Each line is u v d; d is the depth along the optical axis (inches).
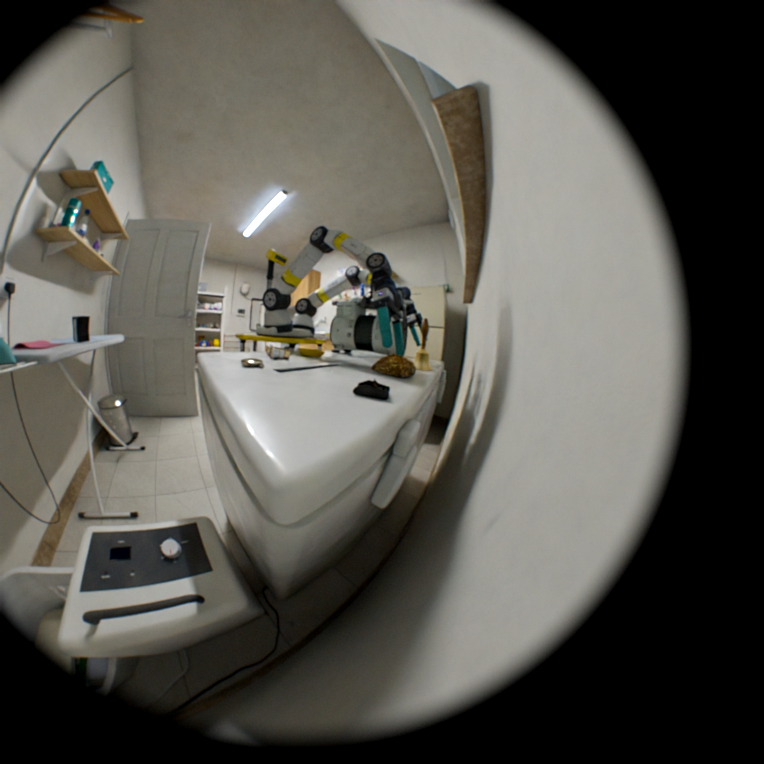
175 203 50.85
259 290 165.12
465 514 3.41
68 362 15.42
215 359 15.49
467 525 2.57
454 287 52.39
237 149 29.71
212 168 36.32
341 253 106.48
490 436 5.39
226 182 46.00
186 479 27.84
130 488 17.41
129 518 10.96
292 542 3.35
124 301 39.71
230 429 5.29
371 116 14.80
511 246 3.36
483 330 13.70
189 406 57.41
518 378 3.64
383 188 44.05
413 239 65.13
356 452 4.26
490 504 2.06
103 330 33.92
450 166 14.88
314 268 129.48
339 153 31.74
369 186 45.24
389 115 12.70
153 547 3.76
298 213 72.21
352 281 37.92
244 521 6.15
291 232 92.51
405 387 10.03
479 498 3.13
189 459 35.07
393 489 5.98
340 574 10.58
